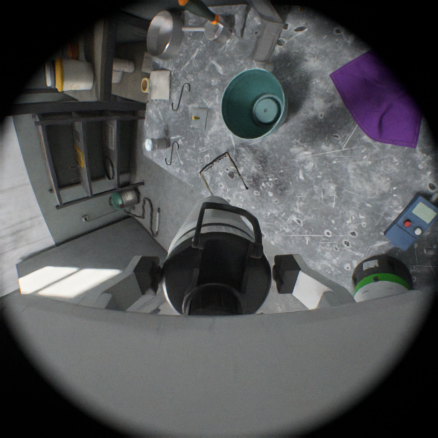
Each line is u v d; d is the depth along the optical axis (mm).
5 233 1706
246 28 362
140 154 2489
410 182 280
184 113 609
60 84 569
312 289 80
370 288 307
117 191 2388
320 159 394
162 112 679
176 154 714
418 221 274
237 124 437
